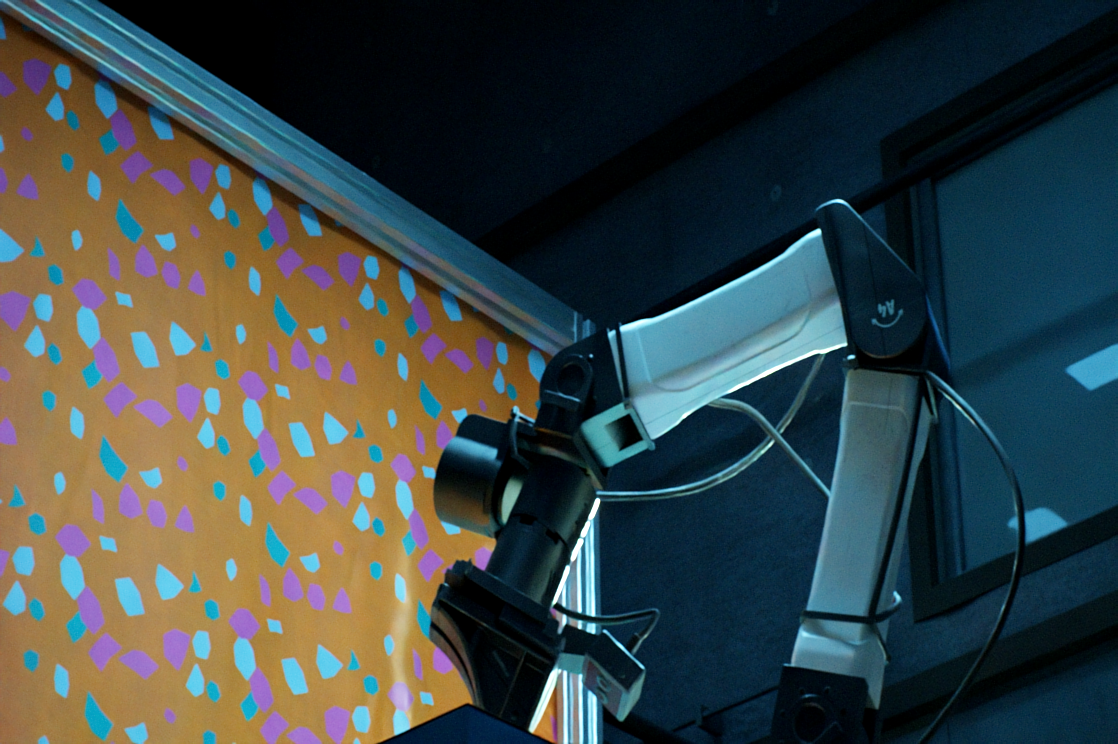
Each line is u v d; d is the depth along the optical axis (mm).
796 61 5854
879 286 1795
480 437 1900
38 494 2375
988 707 4988
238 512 2588
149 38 2609
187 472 2541
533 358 3057
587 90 6453
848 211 1828
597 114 6400
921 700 5052
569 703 2886
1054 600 4950
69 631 2363
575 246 6308
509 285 2989
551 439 1863
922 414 1795
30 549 2348
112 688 2391
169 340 2575
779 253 5347
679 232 6053
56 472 2403
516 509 1852
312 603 2643
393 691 2690
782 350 1853
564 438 1849
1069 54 5325
